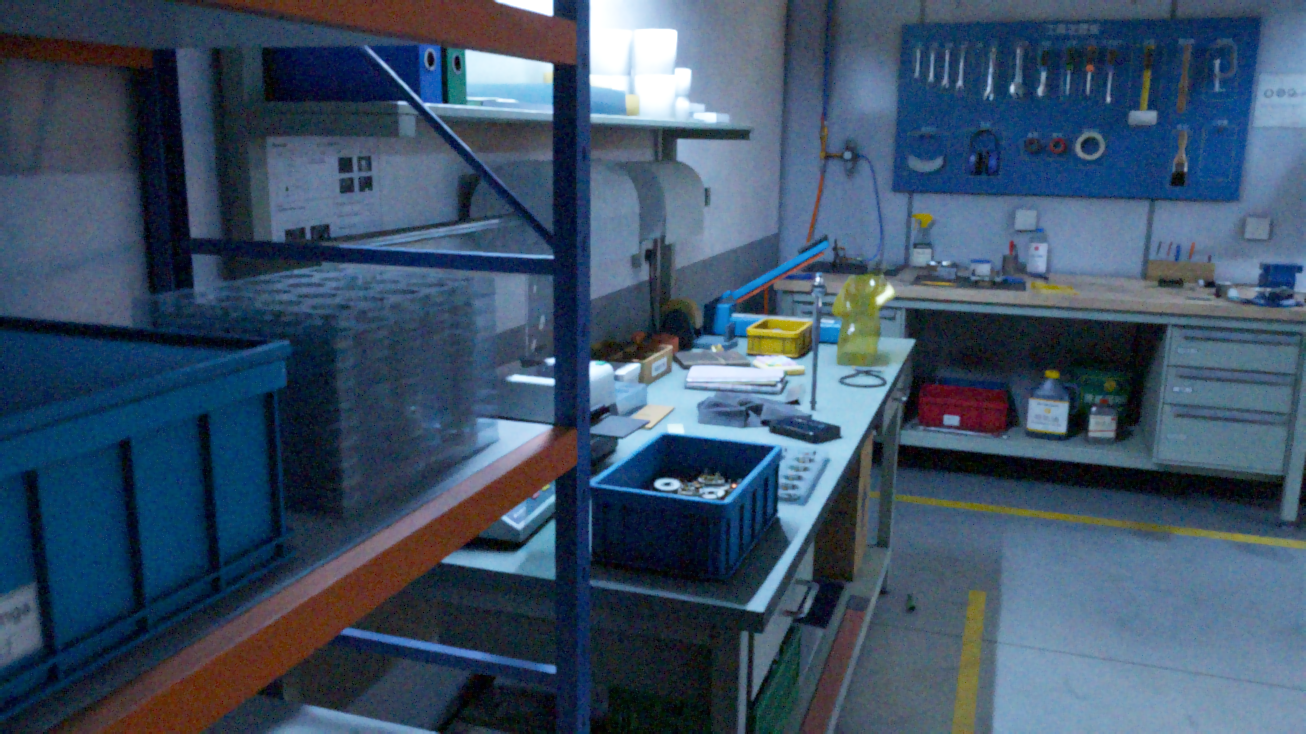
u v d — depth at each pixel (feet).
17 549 1.980
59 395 2.161
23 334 2.796
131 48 4.257
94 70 4.246
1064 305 13.144
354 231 5.993
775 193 16.151
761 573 4.782
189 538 2.402
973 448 14.169
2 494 1.941
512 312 7.976
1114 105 14.648
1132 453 13.539
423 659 4.558
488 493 3.397
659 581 4.681
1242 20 13.967
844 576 9.922
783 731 7.383
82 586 2.129
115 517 2.195
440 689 7.388
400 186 6.402
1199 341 12.864
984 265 15.056
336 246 4.304
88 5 2.845
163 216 4.503
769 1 14.804
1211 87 14.231
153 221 4.525
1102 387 14.363
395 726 4.597
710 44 12.280
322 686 6.059
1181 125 14.432
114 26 3.413
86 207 4.263
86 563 2.134
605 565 4.847
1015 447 13.990
